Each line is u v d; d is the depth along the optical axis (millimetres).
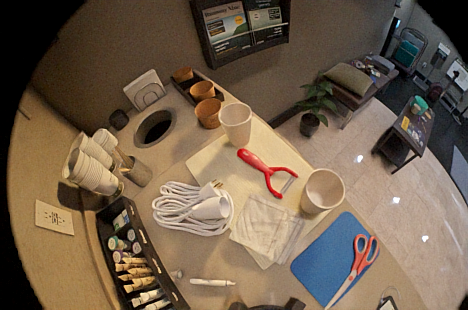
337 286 299
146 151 491
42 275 106
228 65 777
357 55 1464
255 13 548
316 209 296
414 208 1160
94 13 195
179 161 462
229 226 375
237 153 430
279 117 1502
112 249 304
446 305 625
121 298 255
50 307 82
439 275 821
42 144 228
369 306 267
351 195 1291
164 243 372
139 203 420
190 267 346
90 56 308
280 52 896
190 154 468
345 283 293
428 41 1268
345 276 305
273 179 412
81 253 242
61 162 303
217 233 365
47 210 189
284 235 352
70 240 228
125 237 369
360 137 1515
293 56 988
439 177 1235
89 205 348
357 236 330
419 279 880
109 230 357
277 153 440
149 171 442
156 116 588
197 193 389
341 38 1065
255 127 481
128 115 590
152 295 250
